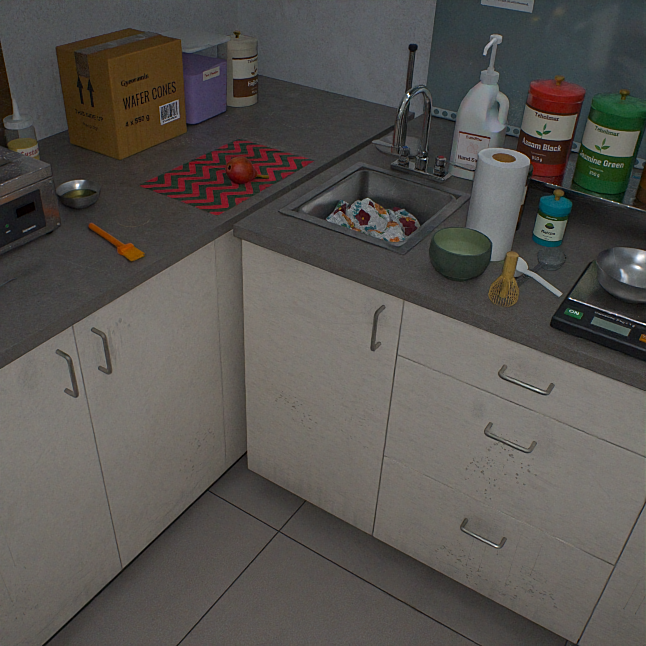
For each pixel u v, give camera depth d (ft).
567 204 4.985
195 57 6.972
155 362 5.239
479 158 4.646
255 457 6.642
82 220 5.176
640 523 4.563
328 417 5.784
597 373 4.221
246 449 6.978
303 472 6.336
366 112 7.314
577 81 6.350
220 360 6.011
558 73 6.409
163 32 6.787
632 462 4.378
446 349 4.773
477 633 5.859
